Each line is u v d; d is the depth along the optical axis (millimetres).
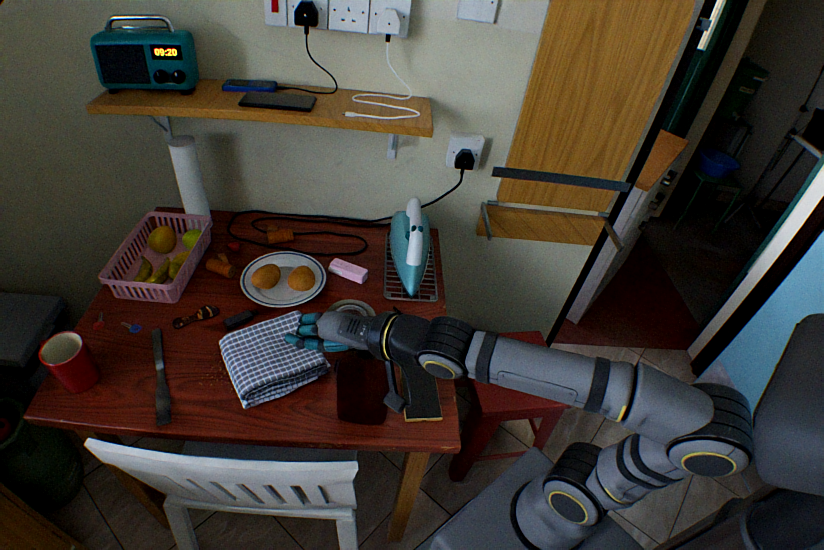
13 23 839
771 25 2442
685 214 2864
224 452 1059
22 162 1107
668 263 2658
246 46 950
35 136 1058
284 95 933
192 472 666
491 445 1636
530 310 1599
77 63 939
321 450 1098
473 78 1022
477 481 1529
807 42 2486
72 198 1203
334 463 697
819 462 180
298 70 996
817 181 1429
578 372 461
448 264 1432
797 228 1522
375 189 1228
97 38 799
